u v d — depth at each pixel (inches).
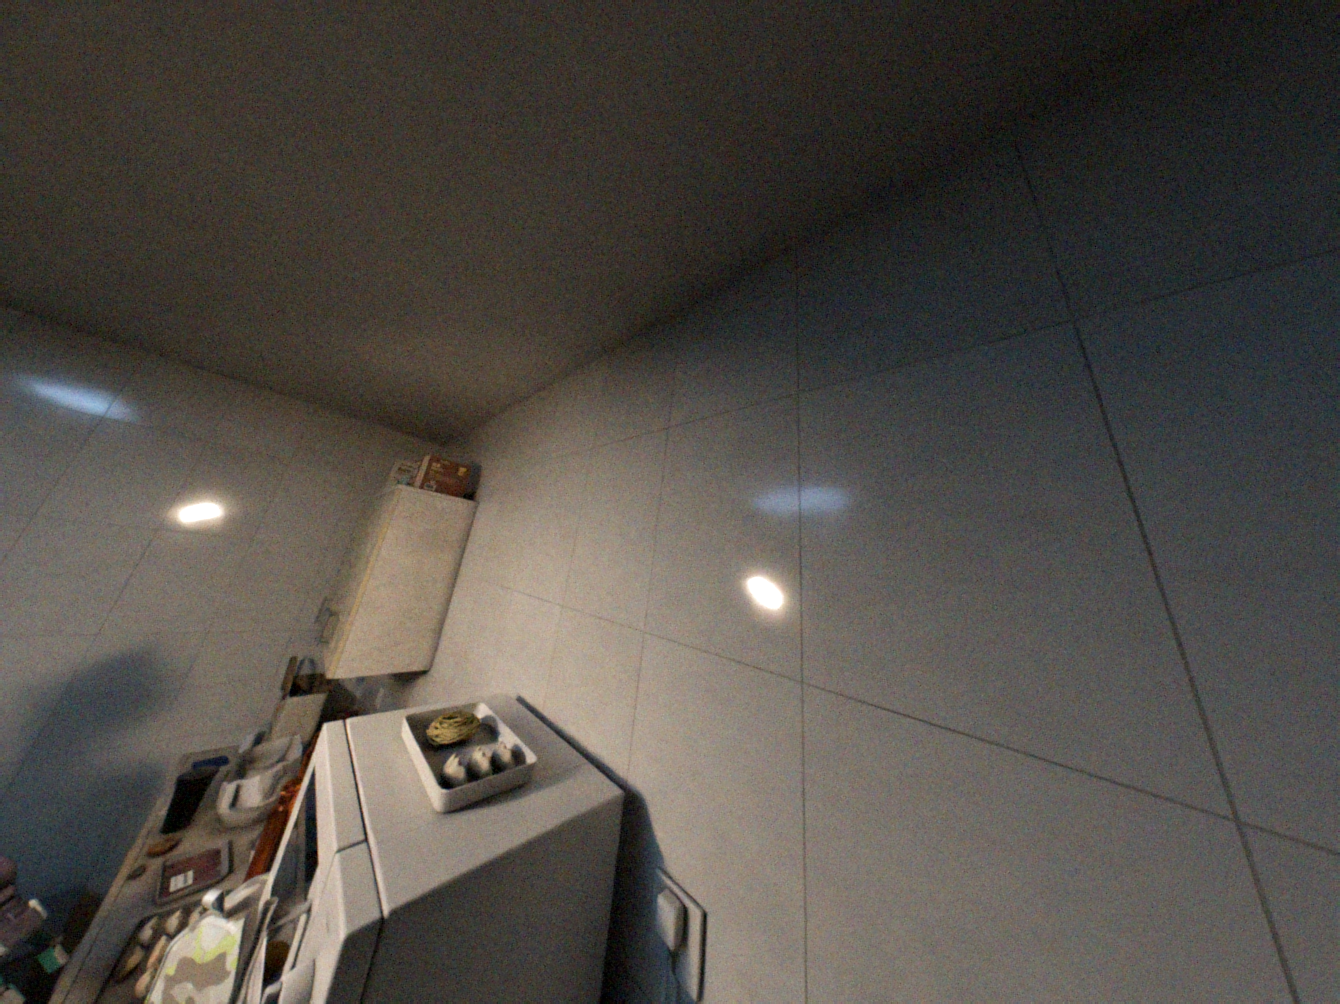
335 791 17.66
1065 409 13.76
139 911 35.39
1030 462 13.99
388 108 21.44
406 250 31.84
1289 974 8.25
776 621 19.01
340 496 77.91
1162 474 11.69
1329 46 12.00
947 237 18.95
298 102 21.77
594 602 30.25
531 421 54.30
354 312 41.94
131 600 56.91
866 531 17.31
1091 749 11.03
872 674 15.42
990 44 15.94
